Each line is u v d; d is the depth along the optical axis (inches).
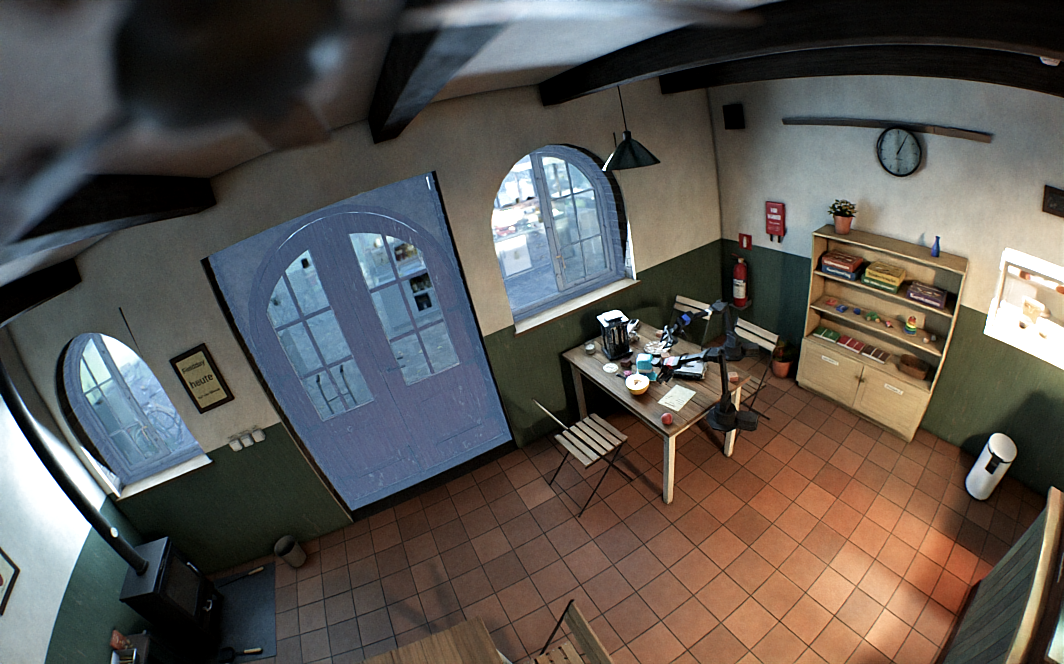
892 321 82.35
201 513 81.13
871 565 55.41
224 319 74.15
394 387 110.62
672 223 125.87
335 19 7.39
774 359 122.50
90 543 47.37
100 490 61.20
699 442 109.27
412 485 118.71
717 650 54.72
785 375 122.62
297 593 82.03
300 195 75.01
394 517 106.93
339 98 50.34
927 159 58.99
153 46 4.18
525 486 110.45
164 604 52.13
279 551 90.46
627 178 112.12
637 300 128.88
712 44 45.00
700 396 86.37
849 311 93.24
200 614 62.23
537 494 106.72
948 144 51.71
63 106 10.62
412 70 30.25
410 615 76.02
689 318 87.75
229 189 66.68
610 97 100.87
